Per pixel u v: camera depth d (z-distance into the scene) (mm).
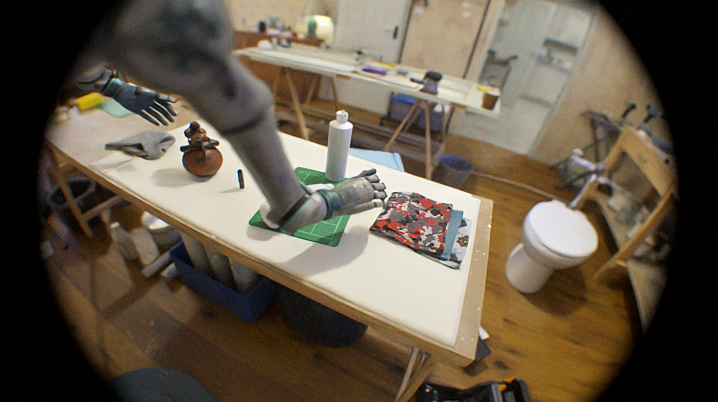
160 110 716
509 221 2022
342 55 2372
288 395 951
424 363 576
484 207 832
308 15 3193
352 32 3130
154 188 696
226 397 908
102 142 849
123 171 736
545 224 1355
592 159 2798
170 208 646
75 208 1221
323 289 529
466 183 2392
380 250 631
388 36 3002
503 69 4341
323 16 3146
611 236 2046
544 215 1422
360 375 1048
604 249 1896
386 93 3384
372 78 1742
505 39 4417
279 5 3266
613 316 1394
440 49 2864
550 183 2641
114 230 1187
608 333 1298
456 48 2795
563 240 1267
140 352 968
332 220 687
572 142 2804
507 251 1750
